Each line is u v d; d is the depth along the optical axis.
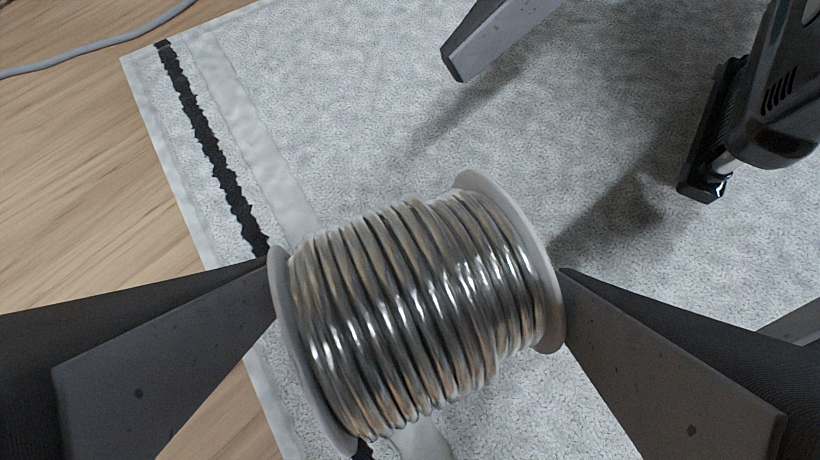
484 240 0.086
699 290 0.196
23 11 0.310
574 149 0.231
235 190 0.231
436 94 0.252
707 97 0.241
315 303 0.078
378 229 0.087
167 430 0.057
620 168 0.225
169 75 0.271
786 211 0.210
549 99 0.247
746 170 0.221
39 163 0.252
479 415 0.178
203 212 0.227
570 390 0.181
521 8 0.100
